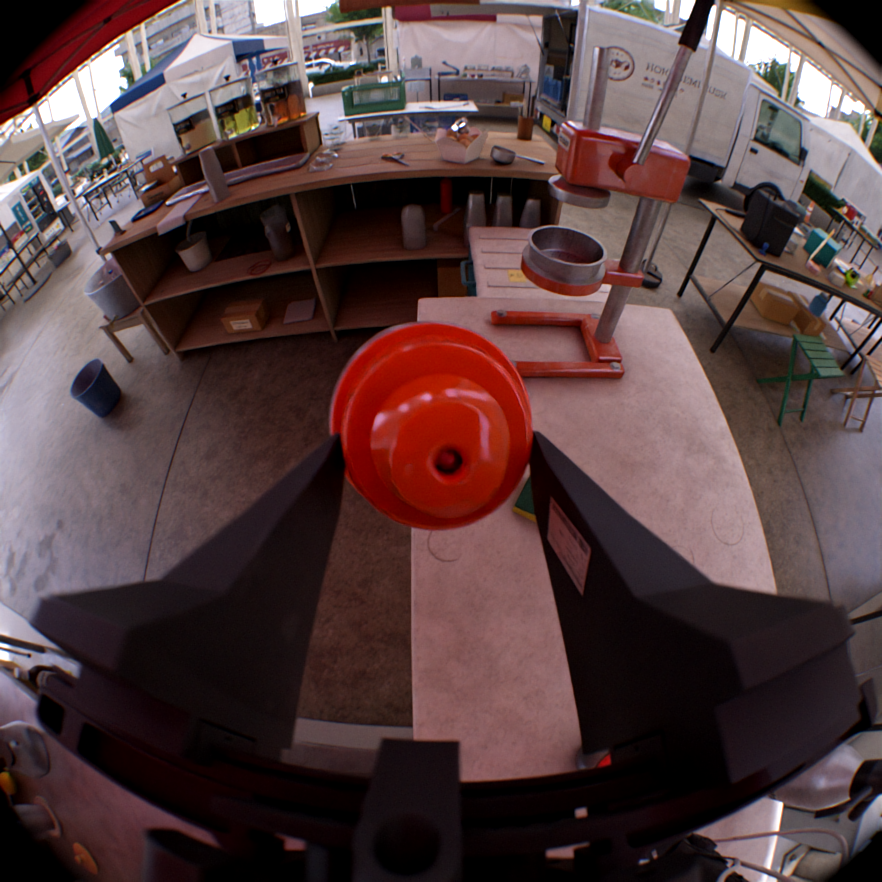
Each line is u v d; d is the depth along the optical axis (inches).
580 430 23.26
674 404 24.37
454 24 123.20
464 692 15.89
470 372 3.50
